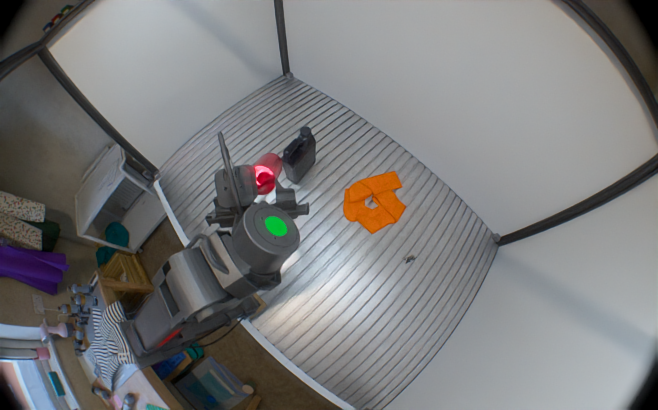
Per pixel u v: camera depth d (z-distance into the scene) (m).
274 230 0.193
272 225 0.196
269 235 0.185
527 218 0.508
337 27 0.569
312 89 0.958
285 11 0.626
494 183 0.568
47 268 0.354
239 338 1.169
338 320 0.594
